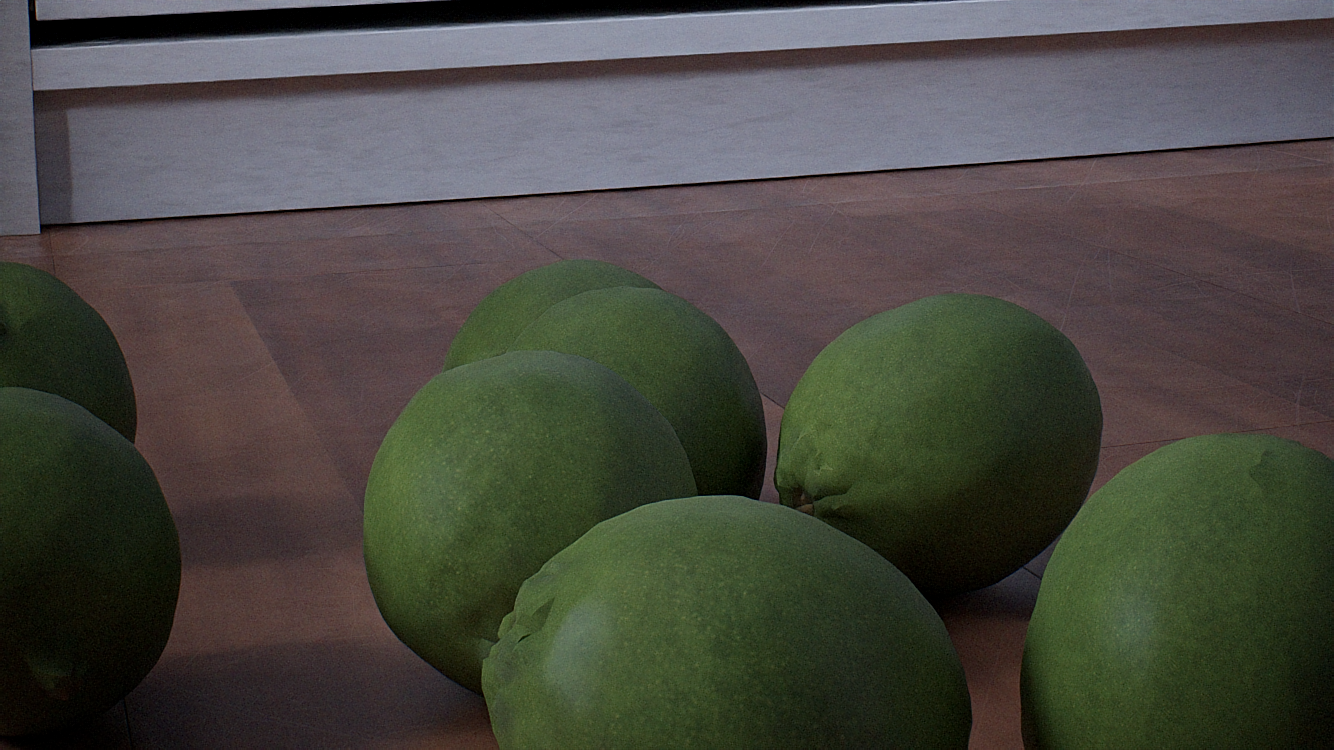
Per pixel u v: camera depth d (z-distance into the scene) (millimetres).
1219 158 1271
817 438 534
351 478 676
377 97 1201
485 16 1261
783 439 544
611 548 370
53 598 449
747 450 549
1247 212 1090
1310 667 353
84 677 452
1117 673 360
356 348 857
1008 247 1023
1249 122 1316
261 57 1165
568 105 1225
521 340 555
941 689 368
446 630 469
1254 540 362
